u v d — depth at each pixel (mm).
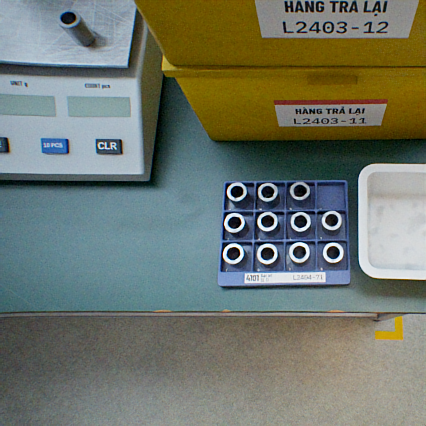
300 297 509
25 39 499
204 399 1213
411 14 345
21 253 527
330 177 555
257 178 555
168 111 585
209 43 382
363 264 450
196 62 408
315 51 390
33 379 1234
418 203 539
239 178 555
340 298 508
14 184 554
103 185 553
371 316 1085
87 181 555
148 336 1265
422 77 434
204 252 526
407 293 510
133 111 513
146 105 530
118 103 512
